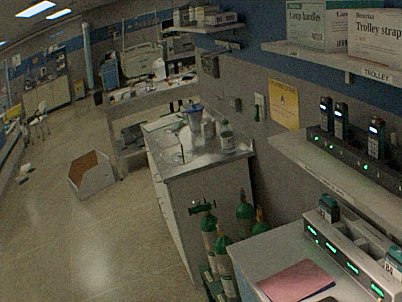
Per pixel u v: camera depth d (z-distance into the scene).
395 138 1.147
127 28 8.161
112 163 4.263
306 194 1.806
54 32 6.666
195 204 1.891
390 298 1.127
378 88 1.146
